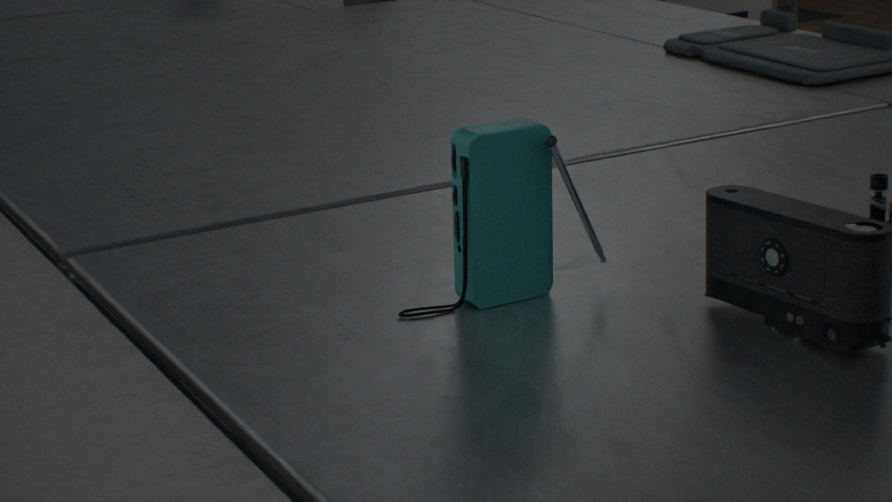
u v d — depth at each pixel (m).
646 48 1.788
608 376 0.871
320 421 0.827
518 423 0.815
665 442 0.786
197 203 1.238
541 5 2.108
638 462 0.765
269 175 1.312
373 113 1.520
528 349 0.914
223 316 0.987
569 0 2.140
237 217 1.196
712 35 1.757
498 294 0.984
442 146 1.385
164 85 1.688
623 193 1.220
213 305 1.007
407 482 0.754
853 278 0.862
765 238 0.913
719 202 0.941
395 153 1.367
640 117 1.463
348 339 0.940
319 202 1.228
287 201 1.234
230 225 1.188
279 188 1.271
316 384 0.875
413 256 1.089
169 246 1.132
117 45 1.936
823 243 0.874
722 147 1.346
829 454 0.766
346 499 0.739
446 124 1.465
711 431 0.796
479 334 0.940
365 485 0.753
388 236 1.135
